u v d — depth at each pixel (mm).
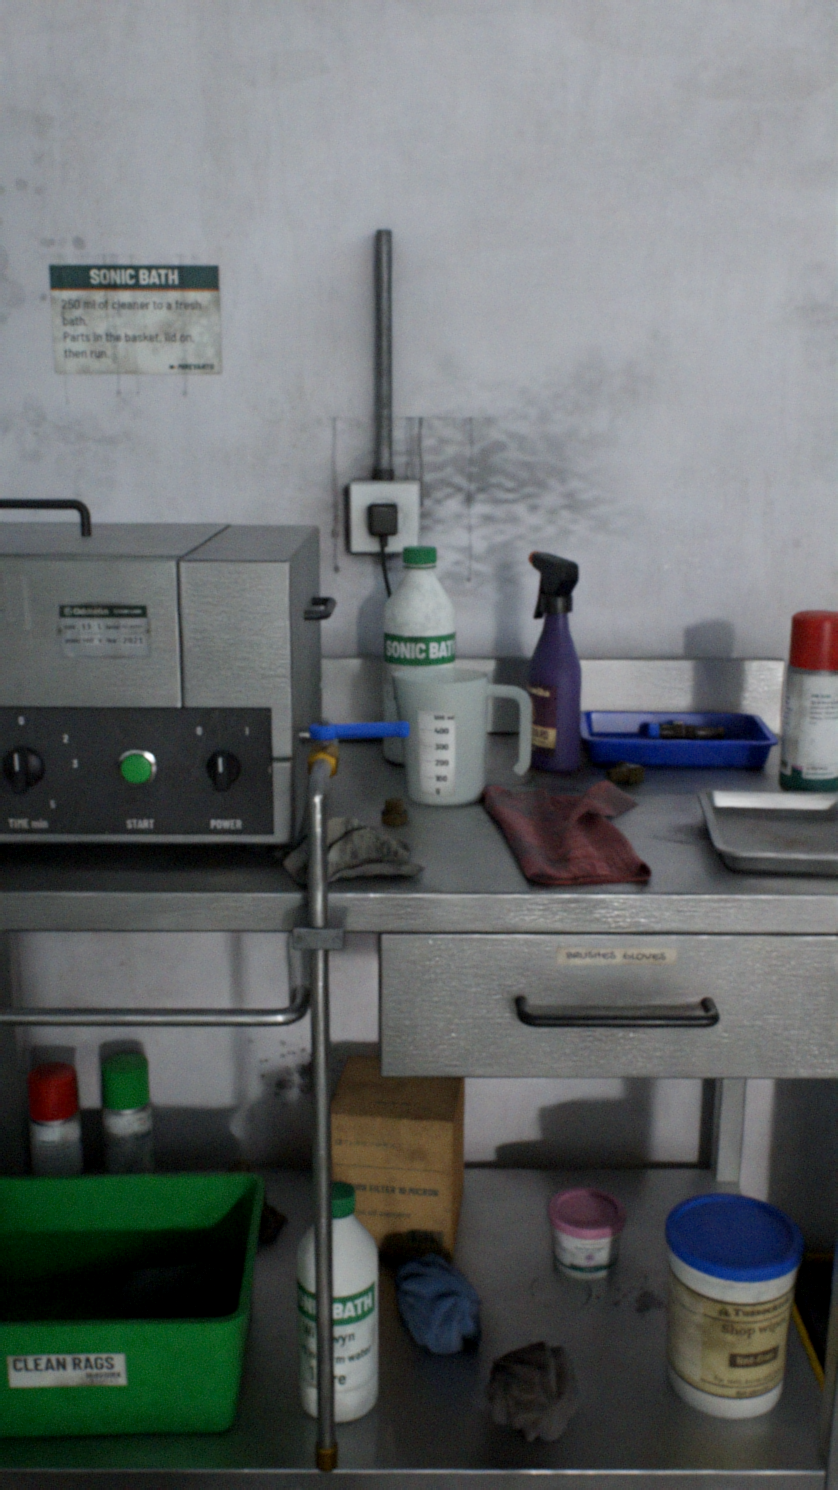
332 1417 1289
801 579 1790
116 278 1697
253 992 1929
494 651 1812
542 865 1260
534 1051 1266
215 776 1248
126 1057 1853
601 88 1646
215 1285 1591
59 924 1222
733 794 1444
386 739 1647
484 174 1670
